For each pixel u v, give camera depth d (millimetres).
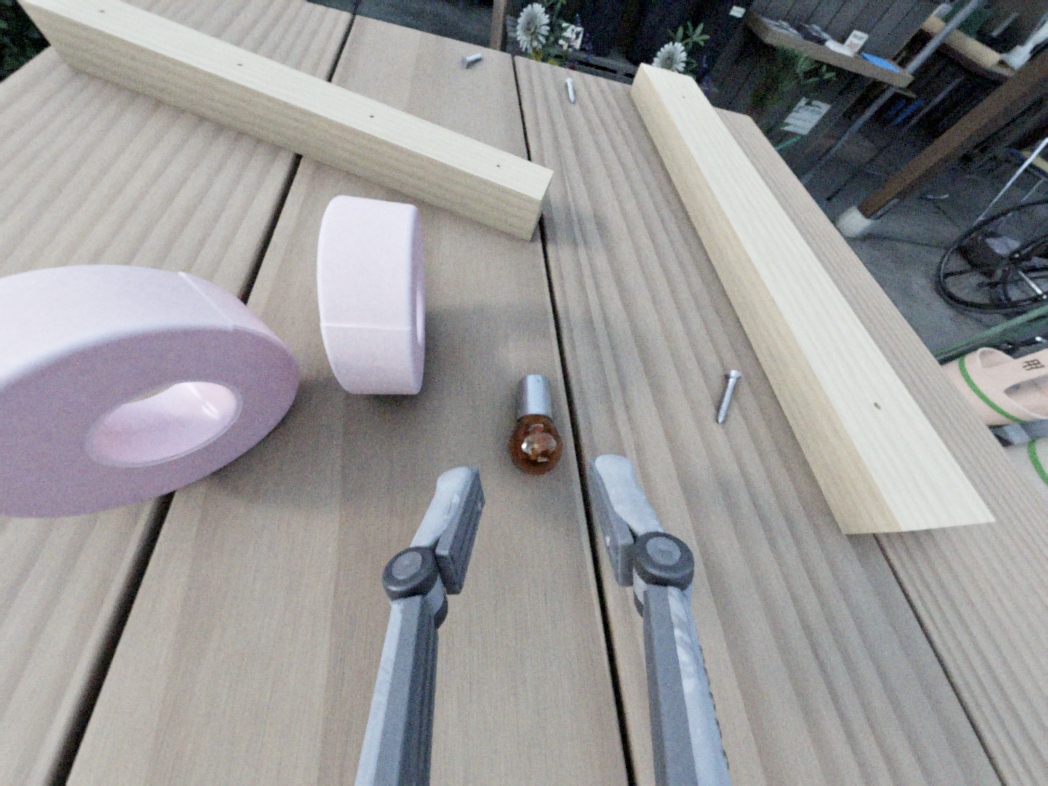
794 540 152
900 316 264
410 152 182
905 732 125
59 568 97
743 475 162
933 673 137
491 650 110
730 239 226
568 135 284
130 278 76
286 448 124
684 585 63
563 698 108
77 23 172
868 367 185
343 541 115
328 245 88
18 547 97
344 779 90
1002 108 1466
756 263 210
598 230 230
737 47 1583
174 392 107
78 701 86
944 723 129
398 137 183
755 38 1559
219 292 93
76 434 73
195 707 90
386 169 194
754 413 183
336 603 107
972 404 916
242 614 101
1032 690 143
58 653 89
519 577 121
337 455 127
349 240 89
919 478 154
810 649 131
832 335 191
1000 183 3358
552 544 129
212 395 106
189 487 112
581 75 352
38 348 61
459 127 253
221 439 107
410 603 65
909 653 139
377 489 125
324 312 89
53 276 68
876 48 1626
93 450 78
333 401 136
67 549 99
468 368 157
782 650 129
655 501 146
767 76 1431
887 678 132
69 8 174
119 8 183
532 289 190
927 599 153
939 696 134
